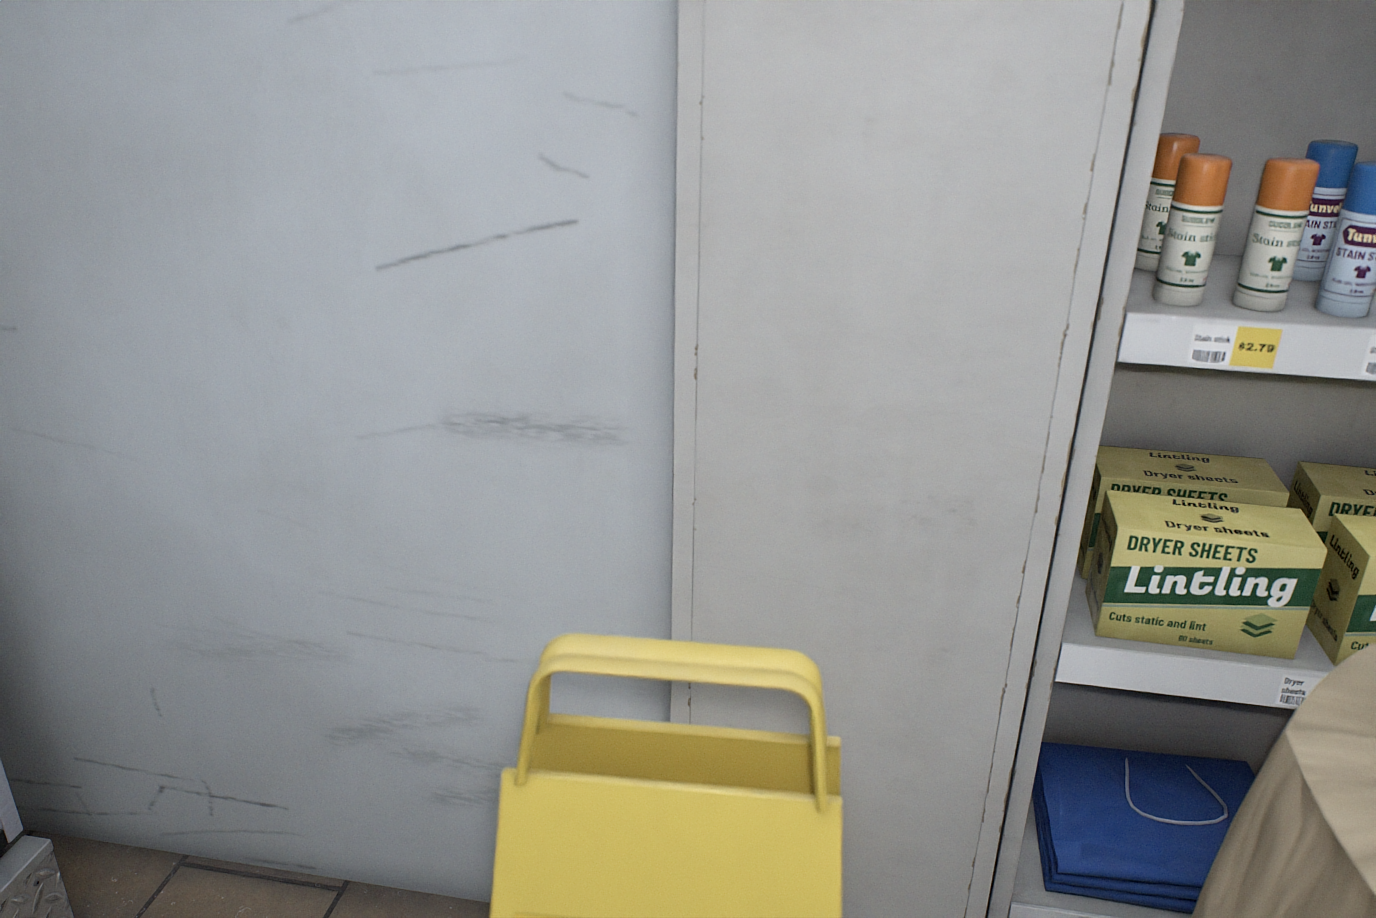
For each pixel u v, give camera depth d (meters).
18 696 1.226
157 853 1.290
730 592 0.970
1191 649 0.955
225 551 1.087
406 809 1.195
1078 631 0.977
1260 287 0.839
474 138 0.867
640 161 0.852
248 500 1.055
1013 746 0.985
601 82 0.831
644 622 1.035
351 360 0.971
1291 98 0.943
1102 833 1.114
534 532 1.014
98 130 0.920
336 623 1.101
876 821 1.050
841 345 0.856
